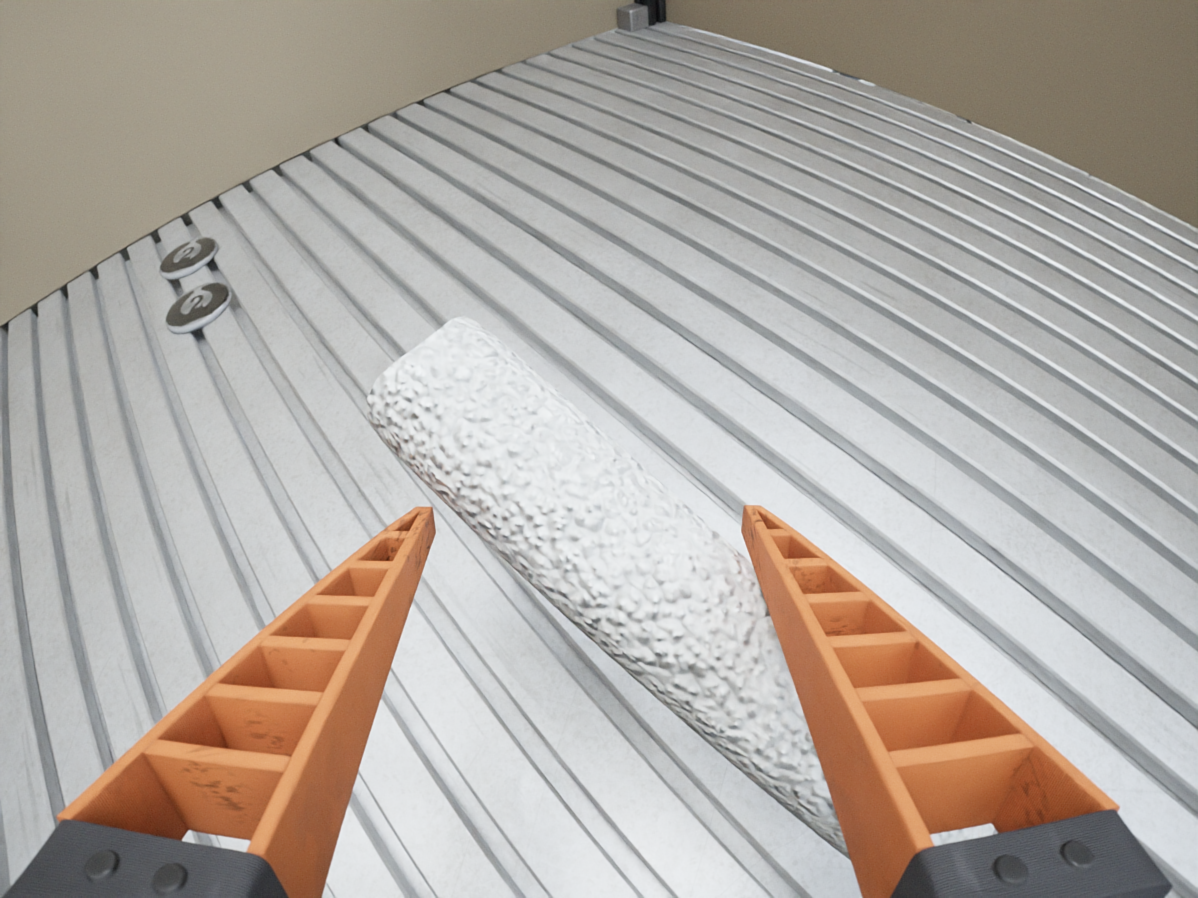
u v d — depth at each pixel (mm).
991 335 367
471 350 166
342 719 102
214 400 385
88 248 513
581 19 713
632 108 586
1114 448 301
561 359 384
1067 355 345
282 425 365
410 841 223
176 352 422
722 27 698
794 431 328
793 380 350
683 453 327
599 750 240
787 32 636
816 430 342
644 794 228
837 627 131
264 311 439
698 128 560
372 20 567
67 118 438
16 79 396
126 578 306
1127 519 278
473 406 158
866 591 131
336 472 354
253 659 111
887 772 85
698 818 222
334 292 463
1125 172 445
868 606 129
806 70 624
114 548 334
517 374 167
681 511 163
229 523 338
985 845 71
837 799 100
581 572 151
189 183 547
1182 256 398
